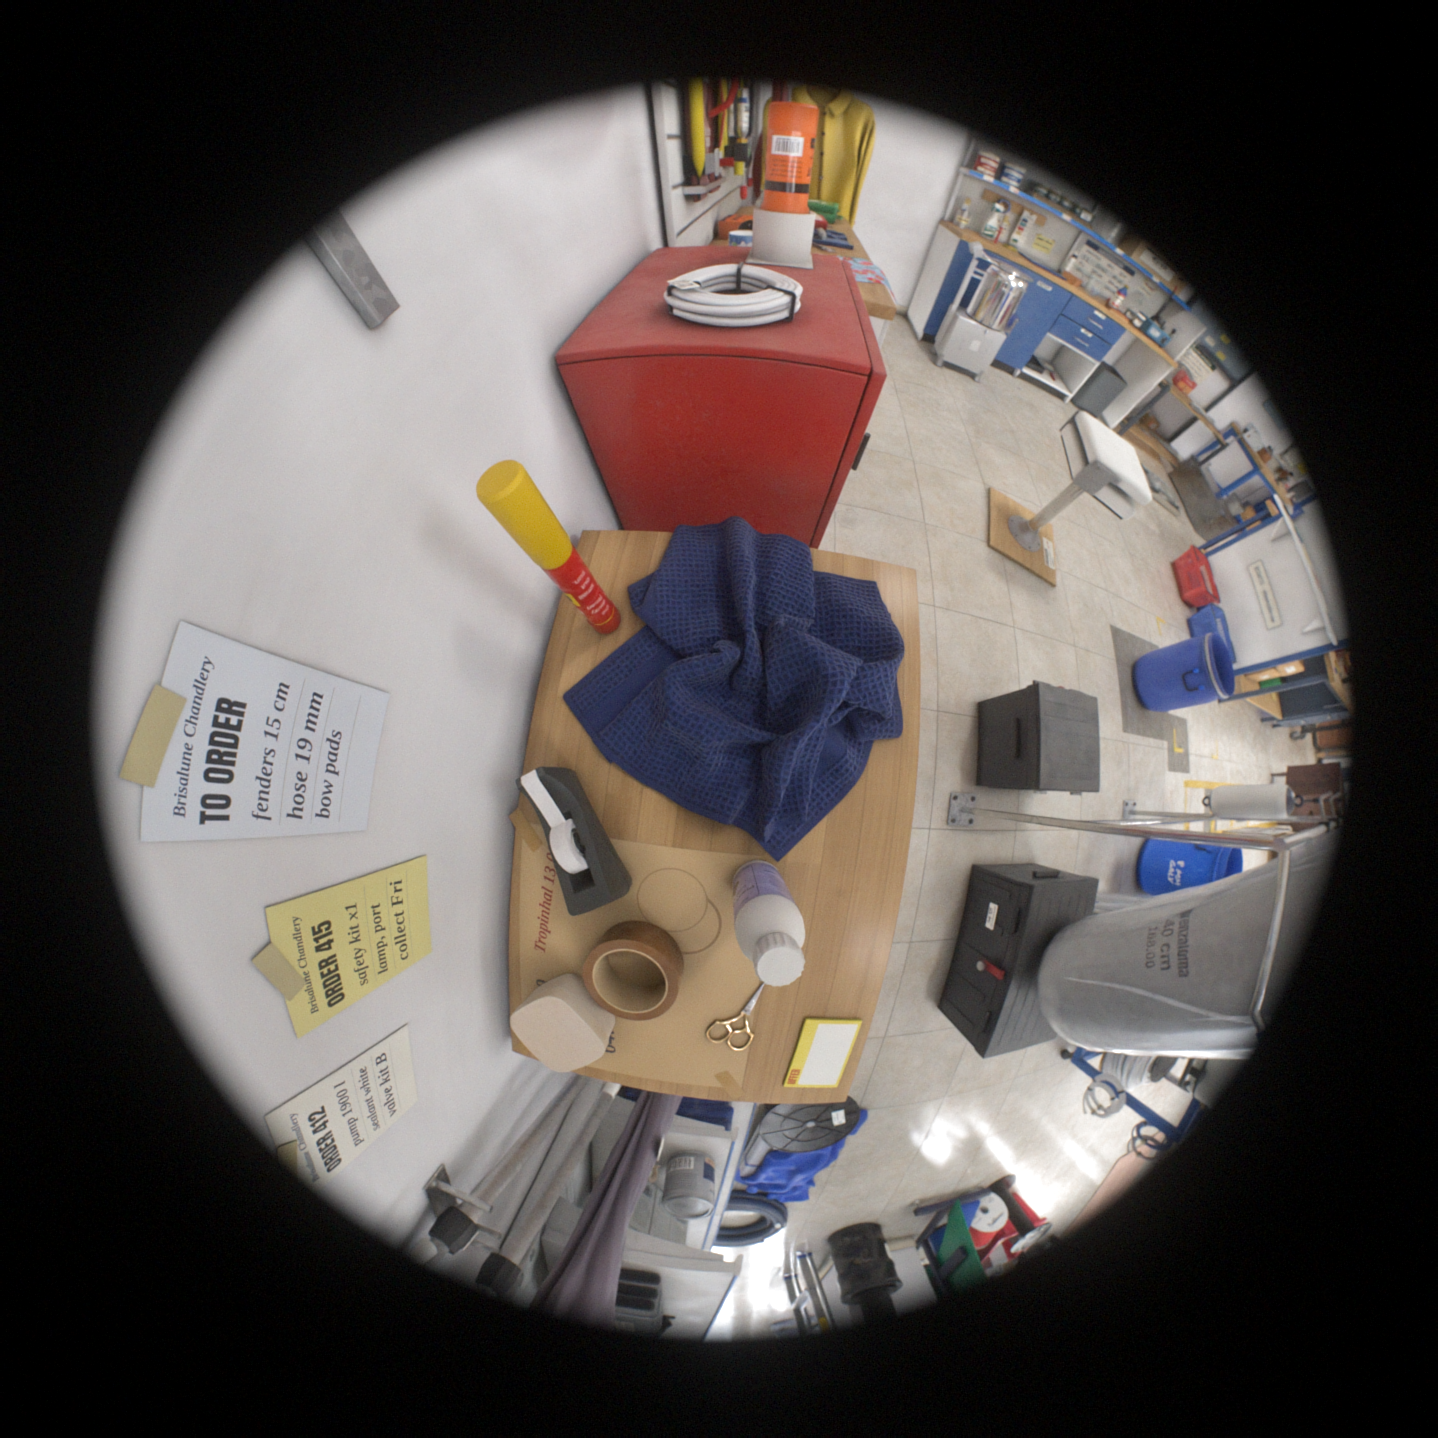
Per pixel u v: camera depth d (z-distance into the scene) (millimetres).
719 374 282
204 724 67
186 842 53
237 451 55
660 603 385
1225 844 235
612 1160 324
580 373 280
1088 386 1409
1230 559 939
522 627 366
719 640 389
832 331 255
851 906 348
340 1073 97
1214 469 1370
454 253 100
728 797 351
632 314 268
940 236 982
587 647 403
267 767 104
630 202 222
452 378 166
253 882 87
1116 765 1127
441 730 257
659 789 371
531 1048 266
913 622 404
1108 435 695
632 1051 315
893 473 1388
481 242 110
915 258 1265
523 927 345
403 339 112
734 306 231
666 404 326
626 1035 320
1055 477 1433
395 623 193
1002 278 850
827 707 303
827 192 598
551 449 331
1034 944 725
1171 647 961
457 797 283
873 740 377
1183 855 779
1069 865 1059
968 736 1170
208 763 69
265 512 81
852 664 316
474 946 293
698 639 379
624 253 283
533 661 402
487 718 324
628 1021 324
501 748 354
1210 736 1125
